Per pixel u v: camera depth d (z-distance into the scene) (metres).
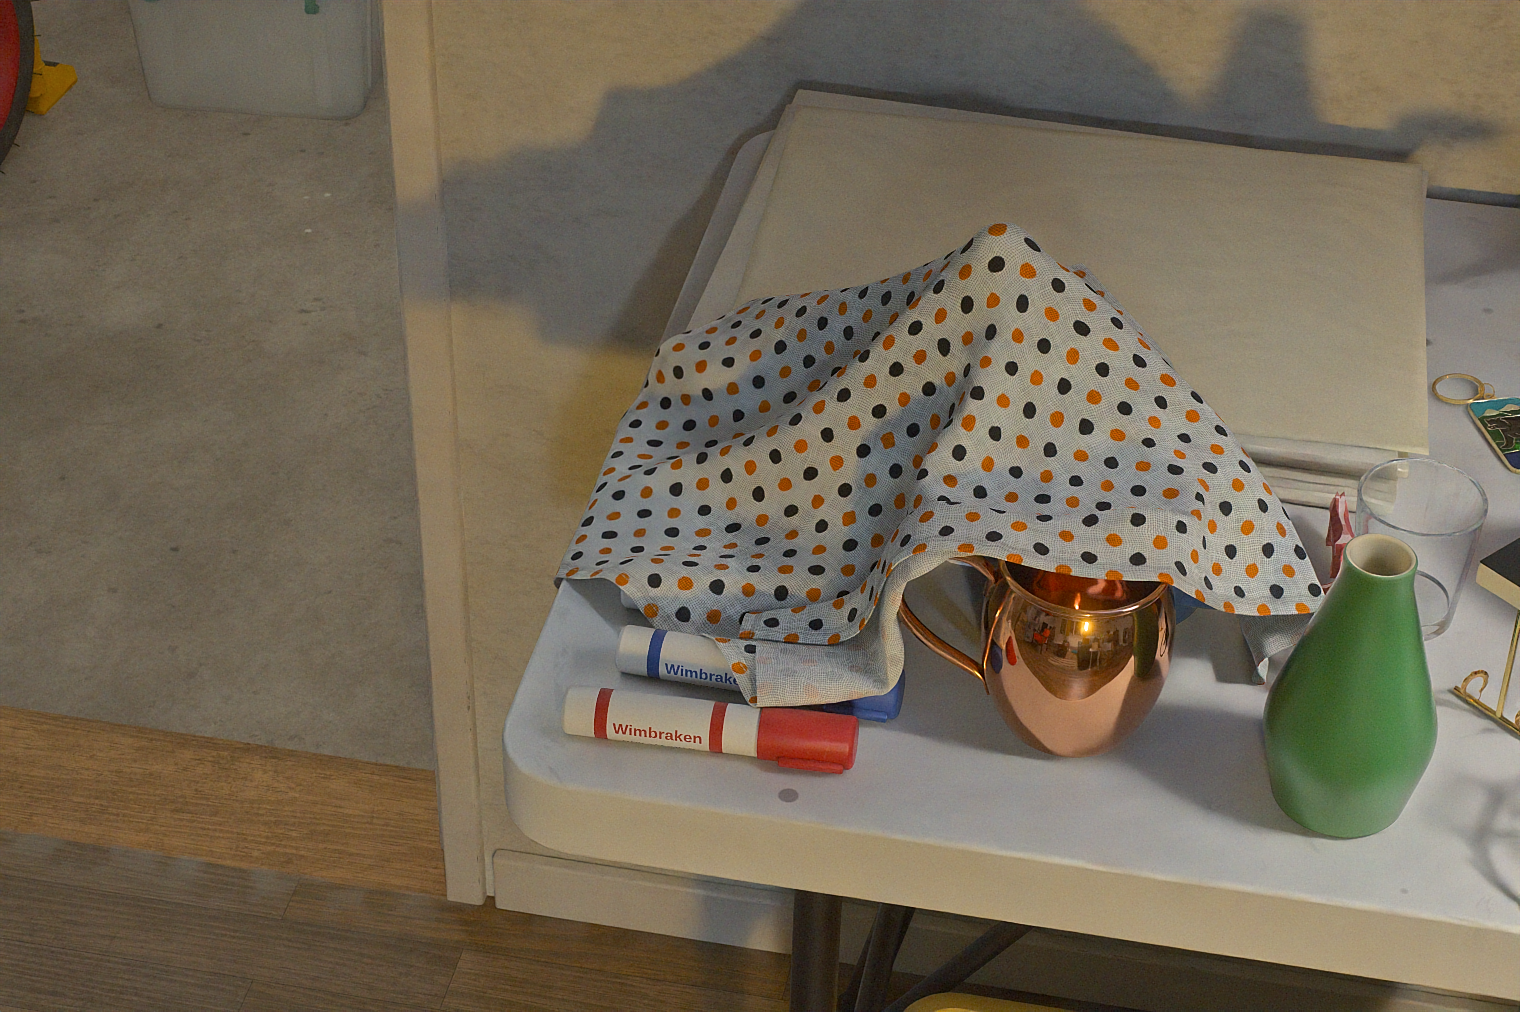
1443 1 1.686
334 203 3.120
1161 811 1.317
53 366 2.871
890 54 1.779
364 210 3.109
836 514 1.427
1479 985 1.286
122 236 3.062
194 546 2.648
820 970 1.510
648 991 2.223
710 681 1.369
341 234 3.071
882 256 1.615
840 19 1.772
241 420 2.804
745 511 1.454
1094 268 1.608
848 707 1.356
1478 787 1.332
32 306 2.955
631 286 1.922
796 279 1.595
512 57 1.834
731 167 1.851
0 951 2.247
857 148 1.708
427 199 1.898
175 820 2.358
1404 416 1.501
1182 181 1.683
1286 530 1.371
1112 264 1.612
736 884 2.239
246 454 2.760
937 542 1.309
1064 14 1.740
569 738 1.350
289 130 3.240
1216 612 1.430
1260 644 1.375
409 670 2.516
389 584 2.609
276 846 2.336
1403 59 1.713
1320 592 1.359
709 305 1.575
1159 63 1.746
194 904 2.290
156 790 2.386
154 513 2.686
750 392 1.512
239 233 3.069
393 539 2.660
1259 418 1.498
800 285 1.591
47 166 3.172
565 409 1.995
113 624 2.559
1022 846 1.298
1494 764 1.345
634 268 1.913
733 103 1.822
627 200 1.882
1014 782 1.331
